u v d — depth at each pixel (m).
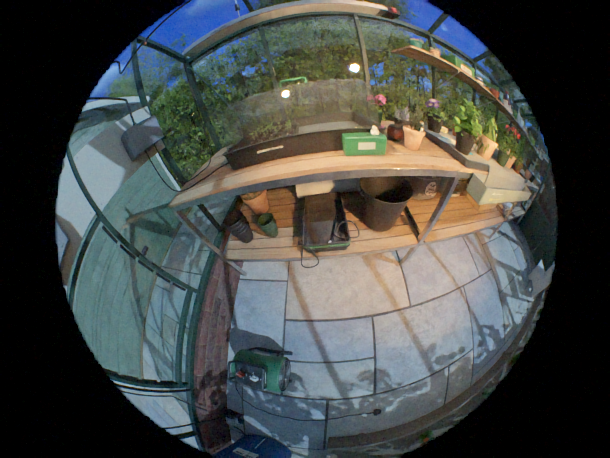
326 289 0.906
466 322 0.419
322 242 0.732
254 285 1.002
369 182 0.762
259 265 1.112
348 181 0.945
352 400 0.363
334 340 0.674
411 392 0.271
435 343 0.451
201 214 1.791
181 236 1.568
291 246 0.808
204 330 0.550
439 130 0.504
